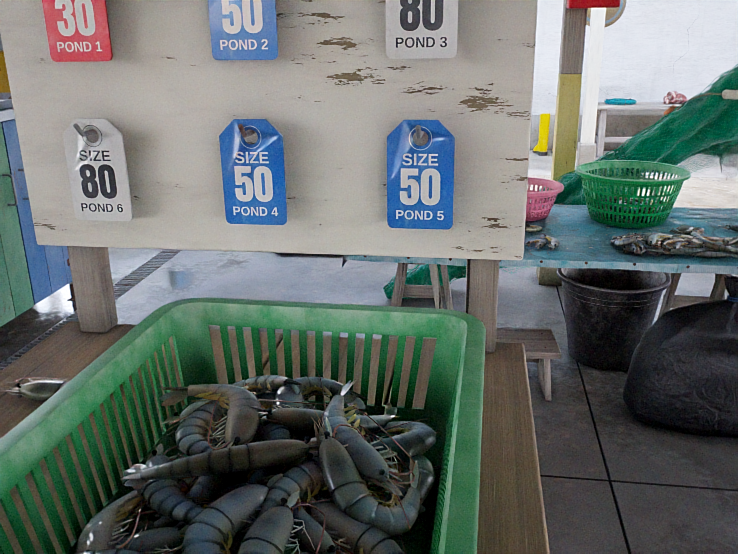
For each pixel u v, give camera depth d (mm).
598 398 2251
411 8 556
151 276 3429
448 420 524
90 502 481
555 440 2029
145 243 686
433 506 457
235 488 435
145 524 429
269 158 613
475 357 476
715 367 1962
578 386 2328
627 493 1796
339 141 625
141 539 399
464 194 623
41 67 644
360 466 429
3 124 2579
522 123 596
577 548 1611
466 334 512
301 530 390
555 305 2997
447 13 554
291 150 634
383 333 557
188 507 413
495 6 570
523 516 460
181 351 573
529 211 2393
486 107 596
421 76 596
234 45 587
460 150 611
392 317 554
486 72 587
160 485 436
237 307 574
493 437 548
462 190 622
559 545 1622
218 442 463
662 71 6292
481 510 466
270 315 571
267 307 570
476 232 632
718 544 1616
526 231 2313
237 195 629
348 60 601
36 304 3102
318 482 427
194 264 3593
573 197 2804
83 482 502
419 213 609
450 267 3079
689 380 1991
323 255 3701
